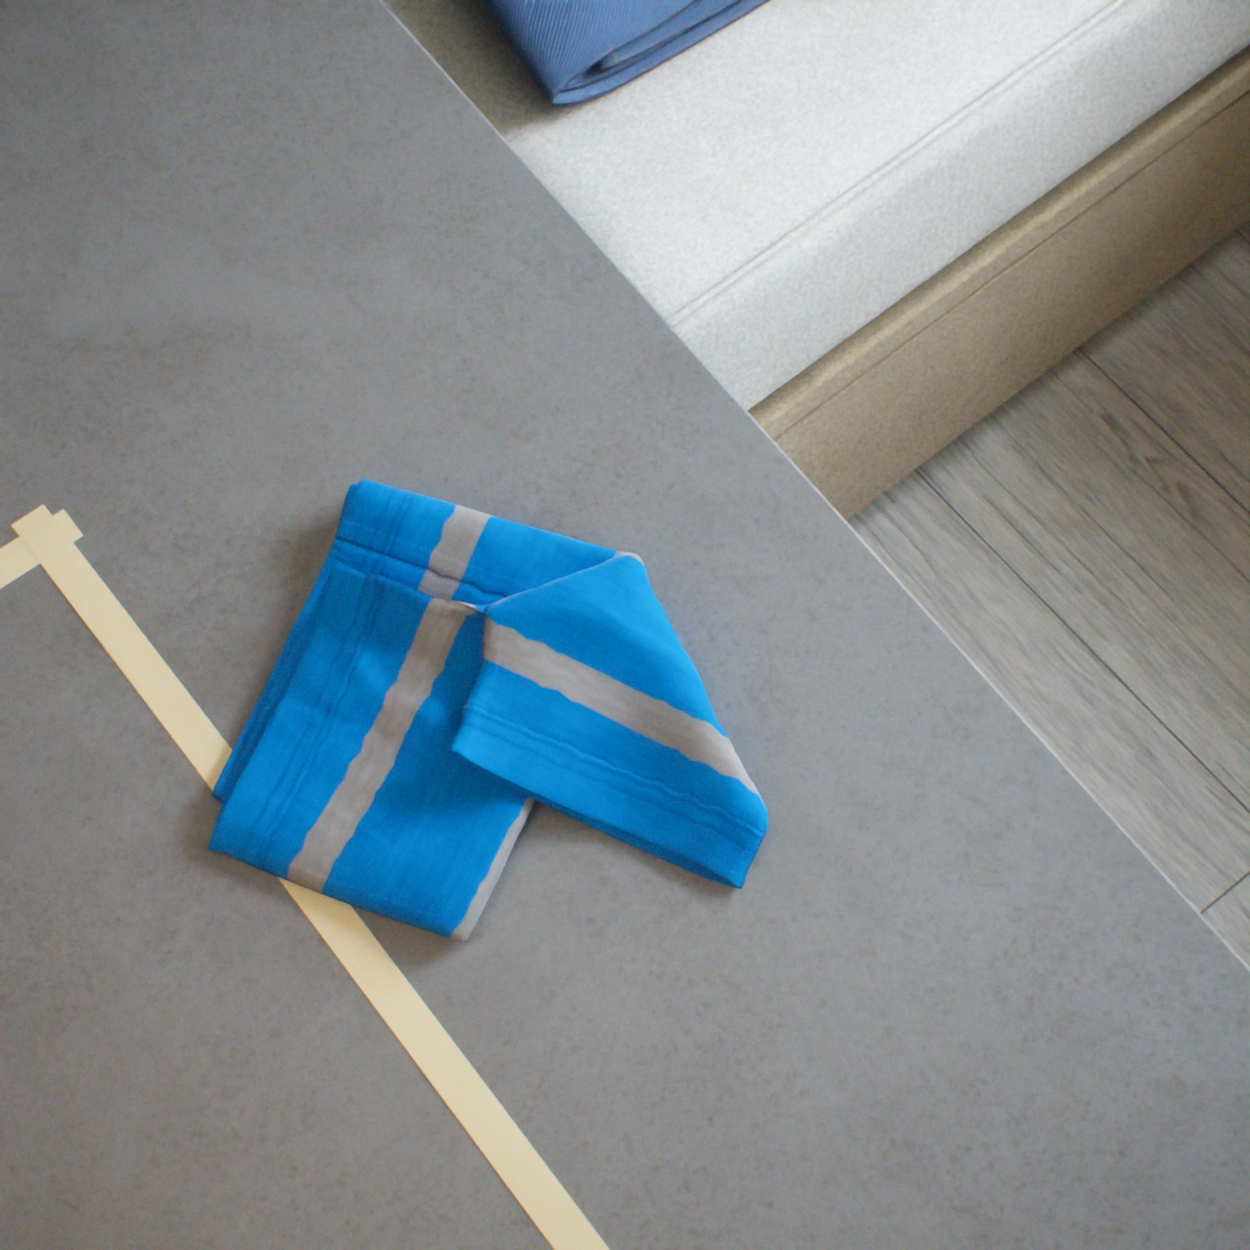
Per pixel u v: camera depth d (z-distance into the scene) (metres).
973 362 1.890
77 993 0.957
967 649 1.982
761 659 1.010
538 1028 0.946
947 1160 0.921
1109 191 1.803
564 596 0.992
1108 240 1.886
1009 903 0.963
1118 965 0.951
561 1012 0.948
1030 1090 0.931
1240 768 1.933
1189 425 2.065
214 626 1.023
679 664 0.989
